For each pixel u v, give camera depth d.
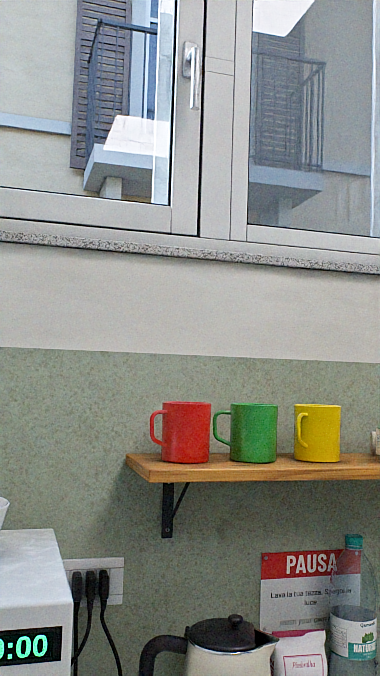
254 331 1.185
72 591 1.041
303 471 0.979
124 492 1.098
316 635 1.100
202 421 0.993
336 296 1.239
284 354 1.200
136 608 1.092
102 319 1.105
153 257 1.138
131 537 1.097
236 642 0.909
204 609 1.126
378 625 1.222
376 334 1.260
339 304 1.240
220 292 1.171
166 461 1.006
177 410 0.987
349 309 1.246
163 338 1.134
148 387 1.121
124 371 1.111
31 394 1.063
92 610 1.071
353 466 1.017
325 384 1.221
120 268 1.120
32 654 0.646
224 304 1.172
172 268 1.147
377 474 1.016
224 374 1.163
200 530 1.133
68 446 1.076
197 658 0.911
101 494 1.087
